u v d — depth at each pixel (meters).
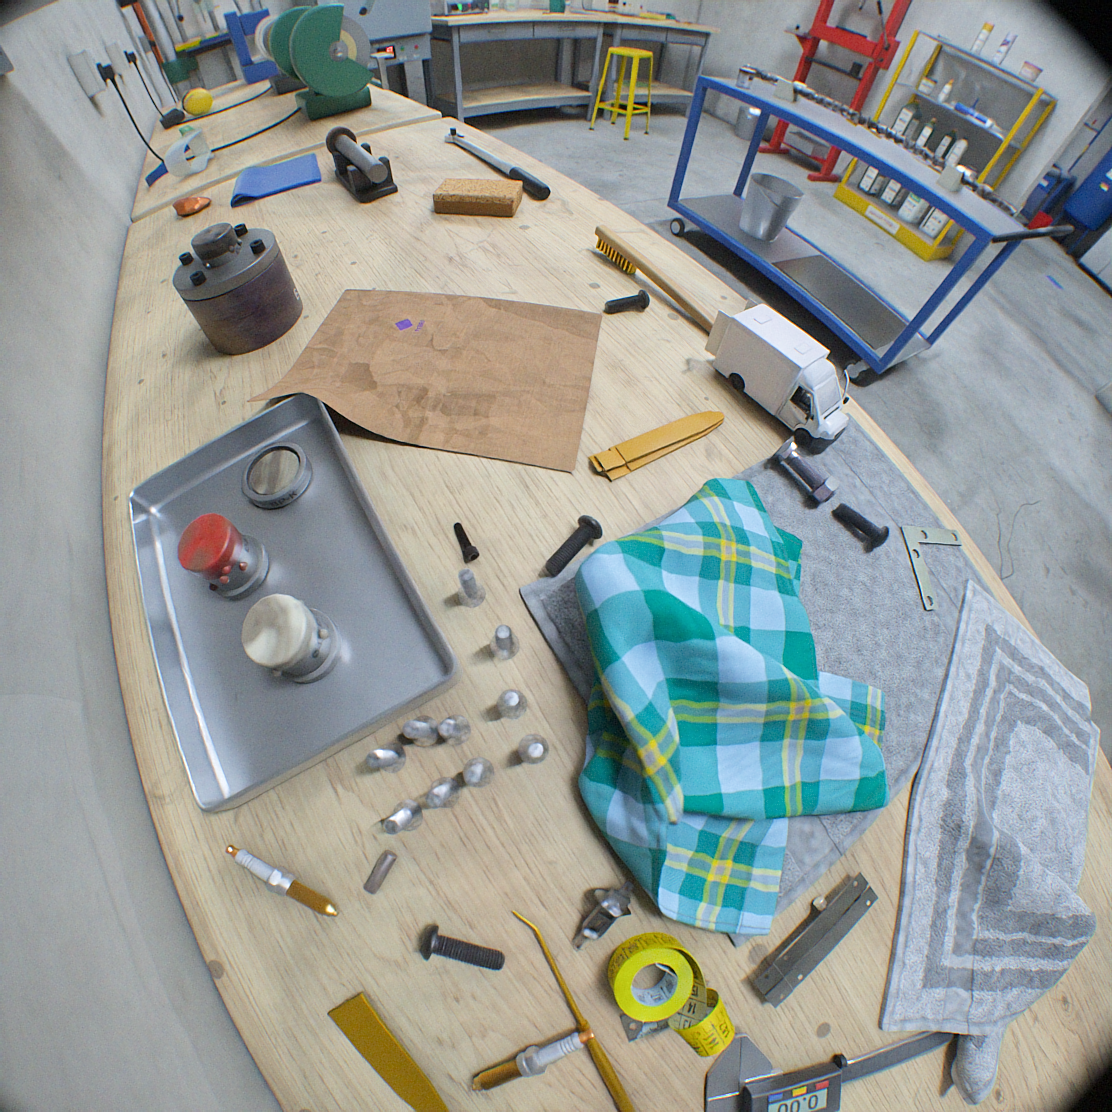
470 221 0.473
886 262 2.117
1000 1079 0.135
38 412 0.253
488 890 0.213
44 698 0.182
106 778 0.201
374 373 0.357
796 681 0.211
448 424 0.334
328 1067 0.165
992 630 0.264
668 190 2.259
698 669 0.218
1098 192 2.403
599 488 0.314
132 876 0.179
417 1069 0.163
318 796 0.230
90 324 0.368
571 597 0.278
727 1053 0.168
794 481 0.317
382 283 0.416
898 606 0.277
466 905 0.209
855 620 0.273
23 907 0.111
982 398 1.633
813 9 1.881
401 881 0.213
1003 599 0.284
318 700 0.250
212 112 0.905
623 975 0.179
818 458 0.328
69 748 0.184
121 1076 0.099
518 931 0.204
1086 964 0.157
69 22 0.394
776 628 0.257
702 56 2.565
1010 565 1.252
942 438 1.490
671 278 0.395
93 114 0.472
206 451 0.298
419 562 0.290
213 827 0.218
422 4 1.644
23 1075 0.068
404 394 0.346
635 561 0.236
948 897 0.193
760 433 0.340
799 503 0.309
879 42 1.611
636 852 0.199
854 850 0.216
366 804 0.230
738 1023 0.178
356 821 0.226
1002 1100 0.127
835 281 1.638
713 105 3.162
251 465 0.303
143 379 0.369
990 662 0.254
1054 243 3.227
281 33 0.626
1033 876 0.164
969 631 0.264
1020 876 0.168
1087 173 2.565
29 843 0.131
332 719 0.246
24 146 0.266
